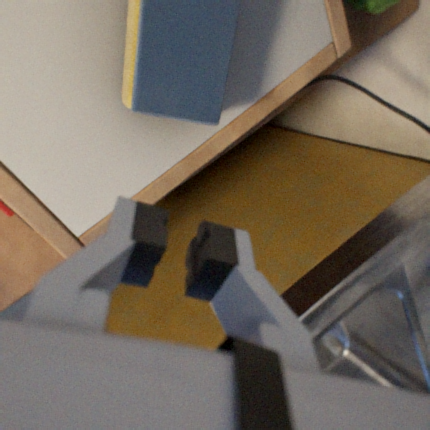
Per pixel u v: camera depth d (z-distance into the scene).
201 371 0.065
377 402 0.076
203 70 0.242
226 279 0.104
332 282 0.451
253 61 0.294
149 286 0.595
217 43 0.241
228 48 0.245
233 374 0.067
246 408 0.061
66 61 0.238
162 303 0.552
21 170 0.247
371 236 0.479
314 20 0.306
